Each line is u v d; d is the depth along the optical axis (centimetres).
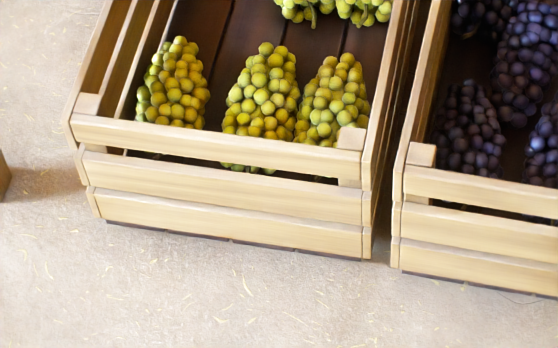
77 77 120.9
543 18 136.9
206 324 127.4
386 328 125.8
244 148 115.5
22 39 150.4
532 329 124.6
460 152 127.5
